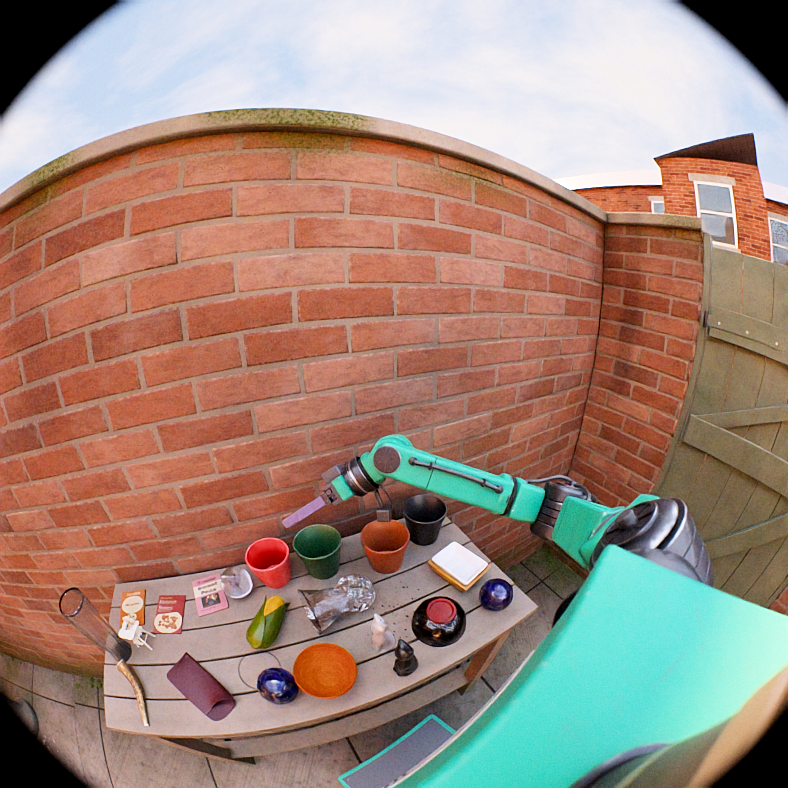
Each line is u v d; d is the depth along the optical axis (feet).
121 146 0.773
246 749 1.390
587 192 22.793
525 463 3.708
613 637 0.242
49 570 1.191
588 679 0.200
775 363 1.376
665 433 2.918
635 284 2.923
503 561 4.560
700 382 2.381
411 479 1.404
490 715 0.234
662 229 2.314
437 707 2.564
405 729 2.268
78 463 1.319
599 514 0.799
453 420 2.822
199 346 1.614
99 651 1.569
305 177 1.527
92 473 1.403
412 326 2.282
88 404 1.299
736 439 1.931
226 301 1.605
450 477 1.385
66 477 1.276
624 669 0.194
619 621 0.261
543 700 0.193
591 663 0.219
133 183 0.996
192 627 1.507
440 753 0.285
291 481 2.232
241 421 1.908
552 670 0.226
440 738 1.744
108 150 0.729
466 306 2.446
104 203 0.935
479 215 2.197
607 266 3.218
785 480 1.232
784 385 1.286
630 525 0.548
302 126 1.310
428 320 2.331
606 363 3.617
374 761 1.489
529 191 2.327
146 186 1.057
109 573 1.599
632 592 0.297
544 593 4.166
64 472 1.254
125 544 1.656
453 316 2.431
